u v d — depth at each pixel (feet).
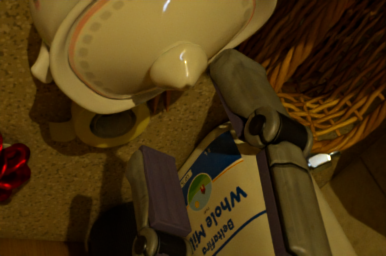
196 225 1.452
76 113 1.200
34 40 1.072
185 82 0.701
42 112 1.231
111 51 0.730
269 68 1.092
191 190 1.494
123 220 1.554
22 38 1.059
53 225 1.605
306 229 0.400
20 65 1.108
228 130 1.436
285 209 0.407
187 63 0.700
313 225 0.408
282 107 0.501
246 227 1.287
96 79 0.782
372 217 1.803
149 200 0.567
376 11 1.292
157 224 0.545
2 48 1.062
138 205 0.577
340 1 0.943
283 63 1.034
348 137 1.330
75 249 1.705
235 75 0.526
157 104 1.281
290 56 1.026
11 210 1.481
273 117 0.454
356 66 1.335
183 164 1.561
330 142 1.328
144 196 0.573
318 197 1.386
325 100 1.403
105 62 0.746
